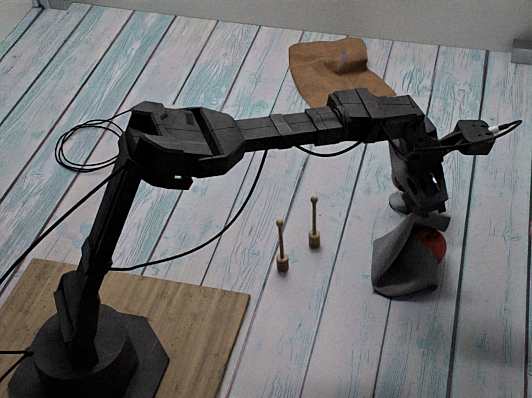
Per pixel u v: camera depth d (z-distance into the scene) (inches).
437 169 44.76
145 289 50.31
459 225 54.22
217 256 52.72
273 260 52.36
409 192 44.17
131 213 55.73
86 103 64.61
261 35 71.04
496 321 48.61
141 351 46.64
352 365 46.58
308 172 58.28
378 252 50.86
